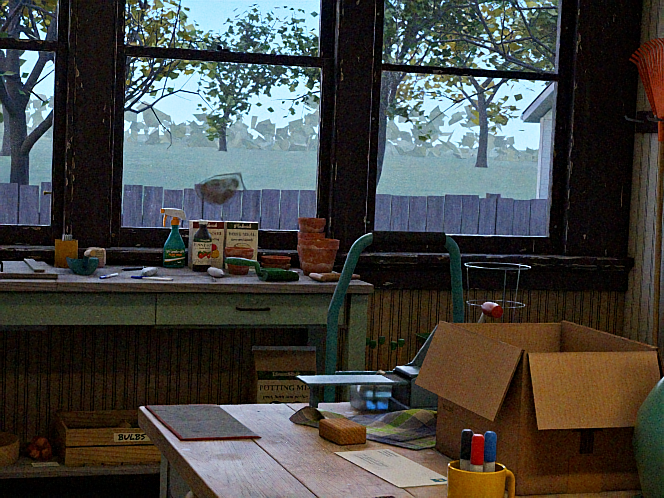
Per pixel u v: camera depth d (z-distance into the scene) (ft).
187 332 17.664
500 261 18.722
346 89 18.024
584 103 19.115
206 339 17.751
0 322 15.031
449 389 7.530
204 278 16.109
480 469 6.254
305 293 16.090
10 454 15.692
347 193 18.160
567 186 19.199
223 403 17.900
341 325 16.331
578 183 19.200
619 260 19.289
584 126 19.147
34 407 17.145
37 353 17.098
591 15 19.024
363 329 16.335
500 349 7.184
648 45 18.575
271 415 8.806
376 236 9.819
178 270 16.884
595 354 7.108
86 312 15.313
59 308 15.216
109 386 17.414
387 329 18.516
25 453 16.270
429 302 18.669
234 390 17.930
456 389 7.456
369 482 7.209
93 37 16.951
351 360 16.324
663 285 18.635
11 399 17.047
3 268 15.630
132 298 15.459
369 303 18.400
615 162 19.349
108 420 16.853
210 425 8.385
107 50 17.019
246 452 7.761
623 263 19.313
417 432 8.420
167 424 8.342
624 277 19.493
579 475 7.159
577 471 7.153
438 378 7.698
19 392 17.071
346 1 17.914
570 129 19.142
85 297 15.294
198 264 16.805
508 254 19.020
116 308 15.413
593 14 19.033
